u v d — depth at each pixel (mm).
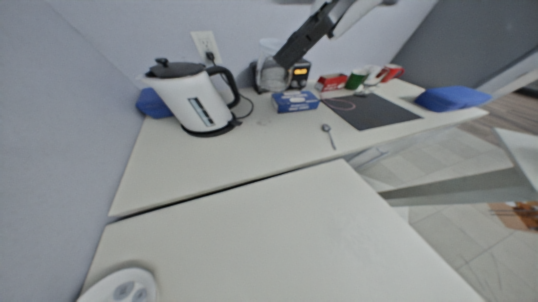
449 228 944
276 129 445
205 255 219
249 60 558
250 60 559
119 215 275
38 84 239
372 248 228
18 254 161
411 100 598
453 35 569
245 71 594
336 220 258
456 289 196
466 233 924
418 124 475
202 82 293
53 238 190
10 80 209
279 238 237
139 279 192
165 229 244
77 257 205
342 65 725
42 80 246
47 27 289
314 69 694
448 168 1299
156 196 285
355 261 216
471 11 513
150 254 219
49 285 173
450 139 1589
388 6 536
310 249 226
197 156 362
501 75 521
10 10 241
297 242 233
